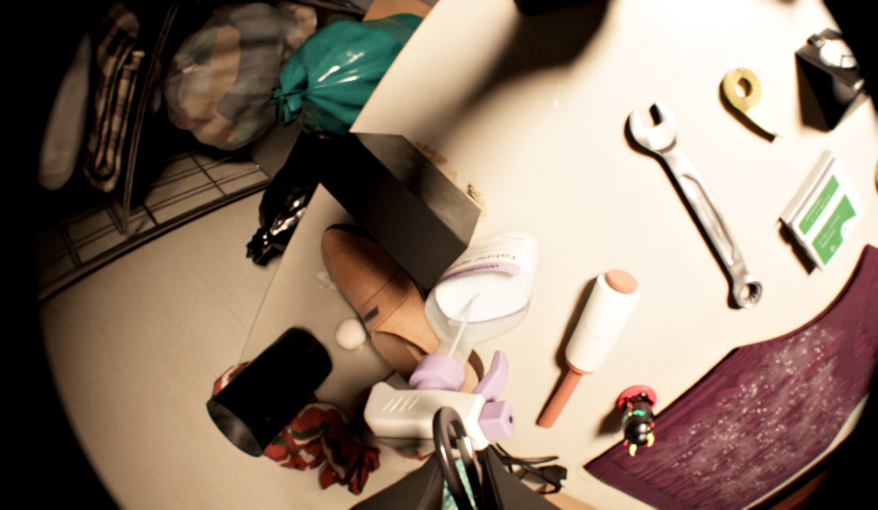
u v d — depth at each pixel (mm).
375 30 658
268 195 967
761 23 256
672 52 305
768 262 342
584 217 392
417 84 389
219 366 780
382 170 271
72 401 420
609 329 371
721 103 306
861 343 310
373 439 626
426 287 290
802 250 322
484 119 384
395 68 388
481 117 384
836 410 345
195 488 527
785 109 281
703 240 361
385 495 97
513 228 417
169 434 570
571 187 385
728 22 271
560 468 525
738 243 348
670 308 397
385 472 662
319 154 1078
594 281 413
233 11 788
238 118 967
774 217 324
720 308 378
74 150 452
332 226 461
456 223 283
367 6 1173
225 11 793
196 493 521
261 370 460
